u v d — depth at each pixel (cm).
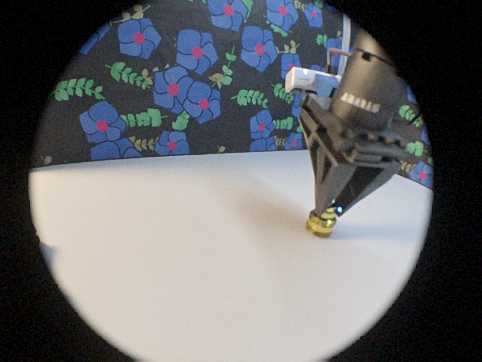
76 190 25.7
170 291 13.1
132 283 13.2
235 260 16.6
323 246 19.1
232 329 10.9
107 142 38.4
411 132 44.2
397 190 37.2
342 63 58.4
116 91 35.2
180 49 37.4
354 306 12.5
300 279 15.0
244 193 29.8
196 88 42.6
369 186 15.8
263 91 51.0
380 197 32.7
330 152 14.8
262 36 44.1
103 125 36.6
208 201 26.4
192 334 10.4
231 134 51.9
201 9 35.4
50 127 31.4
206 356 9.2
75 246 15.6
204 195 28.0
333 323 11.3
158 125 42.1
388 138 13.4
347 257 17.6
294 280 14.9
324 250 18.6
